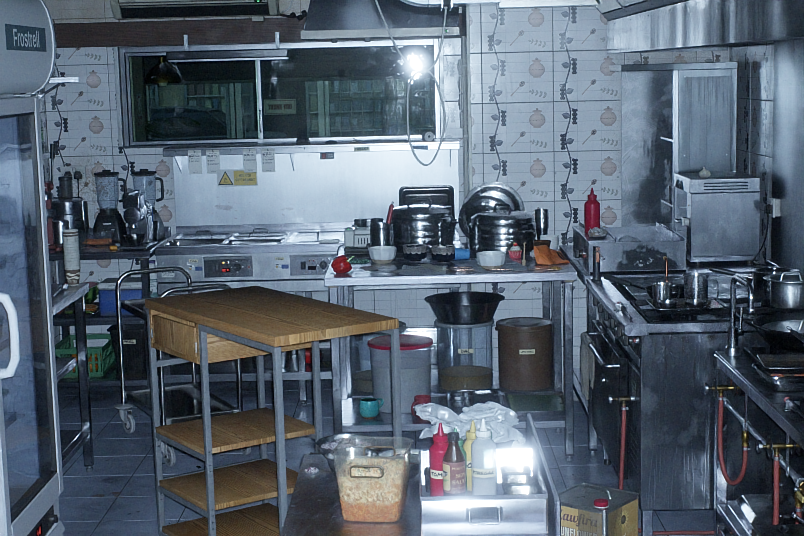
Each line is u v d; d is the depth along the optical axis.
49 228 7.751
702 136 7.030
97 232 8.000
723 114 7.013
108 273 8.327
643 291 5.927
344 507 3.877
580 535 4.752
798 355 4.677
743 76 7.102
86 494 6.177
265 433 5.305
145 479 6.384
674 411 5.226
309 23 7.467
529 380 7.070
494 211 7.132
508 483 4.063
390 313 8.345
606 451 5.963
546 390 7.075
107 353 7.900
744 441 4.794
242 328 4.743
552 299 6.987
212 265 7.574
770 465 5.253
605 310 6.042
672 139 7.105
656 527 5.541
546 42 7.393
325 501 4.077
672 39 5.486
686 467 5.257
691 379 5.208
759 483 5.264
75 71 8.154
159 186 8.248
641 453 5.251
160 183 8.245
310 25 7.467
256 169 7.860
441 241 7.116
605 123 7.453
